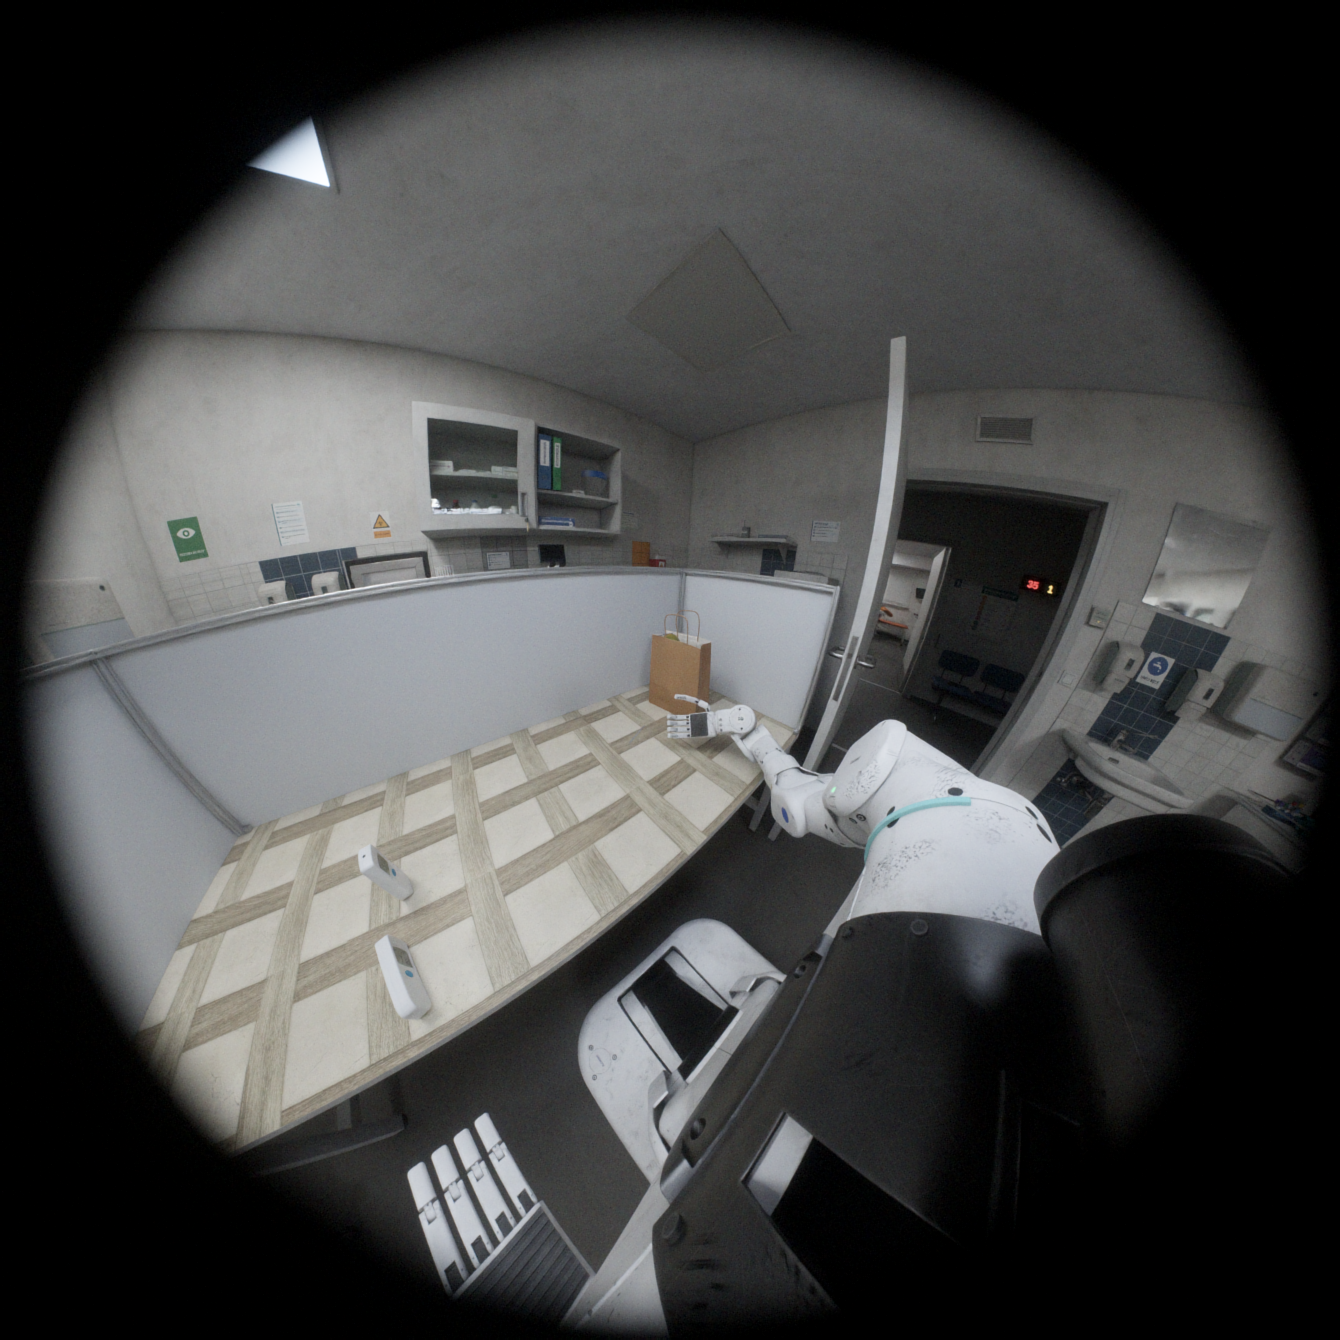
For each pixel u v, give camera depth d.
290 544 0.521
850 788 0.167
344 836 0.323
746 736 0.678
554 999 0.486
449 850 0.391
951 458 0.802
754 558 1.953
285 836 0.250
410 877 0.313
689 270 0.431
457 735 0.651
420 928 0.245
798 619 0.806
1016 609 1.565
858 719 2.231
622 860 0.452
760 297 0.515
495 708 0.726
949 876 0.054
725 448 1.795
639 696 1.106
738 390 1.166
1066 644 0.615
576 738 0.810
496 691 0.714
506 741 0.752
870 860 0.097
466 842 0.419
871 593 0.599
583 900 0.367
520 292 0.449
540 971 0.247
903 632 6.004
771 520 1.747
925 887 0.057
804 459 1.401
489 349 0.695
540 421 1.140
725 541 1.904
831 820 0.262
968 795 0.078
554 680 0.860
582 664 0.925
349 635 0.376
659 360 0.945
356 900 0.233
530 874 0.393
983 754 1.072
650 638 1.134
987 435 0.628
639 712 0.988
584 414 1.289
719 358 0.900
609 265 0.405
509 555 1.370
